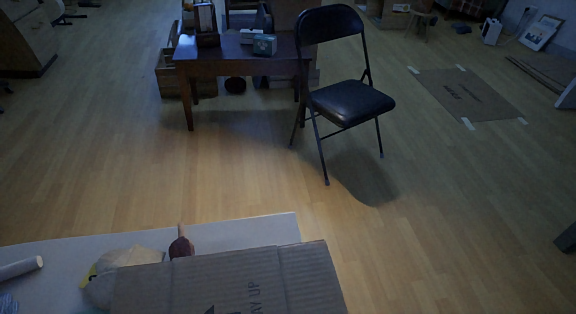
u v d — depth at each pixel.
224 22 3.472
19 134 1.994
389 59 3.024
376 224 1.626
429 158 2.016
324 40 1.736
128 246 0.634
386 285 1.390
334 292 0.421
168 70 2.225
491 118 2.381
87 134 2.025
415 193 1.794
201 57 1.788
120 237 0.648
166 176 1.795
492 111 2.455
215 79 2.333
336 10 1.668
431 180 1.875
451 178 1.895
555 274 1.454
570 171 1.995
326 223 1.614
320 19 1.641
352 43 3.250
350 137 2.132
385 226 1.619
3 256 0.604
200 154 1.940
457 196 1.792
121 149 1.938
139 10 3.722
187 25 2.848
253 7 3.097
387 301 1.338
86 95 2.354
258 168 1.876
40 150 1.895
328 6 1.641
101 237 0.644
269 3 2.408
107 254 0.609
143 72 2.630
